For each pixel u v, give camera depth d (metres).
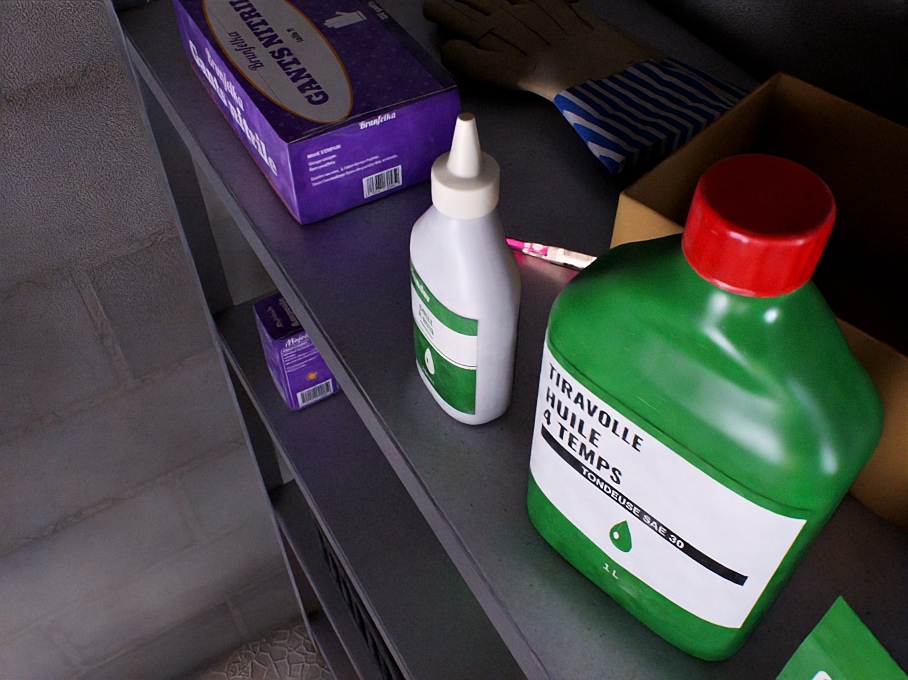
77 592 1.348
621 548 0.371
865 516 0.438
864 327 0.511
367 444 0.916
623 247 0.321
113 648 1.509
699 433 0.290
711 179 0.256
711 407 0.283
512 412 0.478
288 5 0.621
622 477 0.338
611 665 0.391
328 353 0.519
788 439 0.271
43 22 0.767
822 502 0.281
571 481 0.369
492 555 0.425
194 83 0.673
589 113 0.609
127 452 1.195
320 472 0.894
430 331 0.438
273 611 1.723
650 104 0.619
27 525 1.189
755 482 0.285
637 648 0.396
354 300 0.530
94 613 1.410
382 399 0.484
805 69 0.642
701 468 0.299
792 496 0.280
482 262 0.392
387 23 0.606
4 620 1.301
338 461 0.903
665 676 0.388
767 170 0.259
